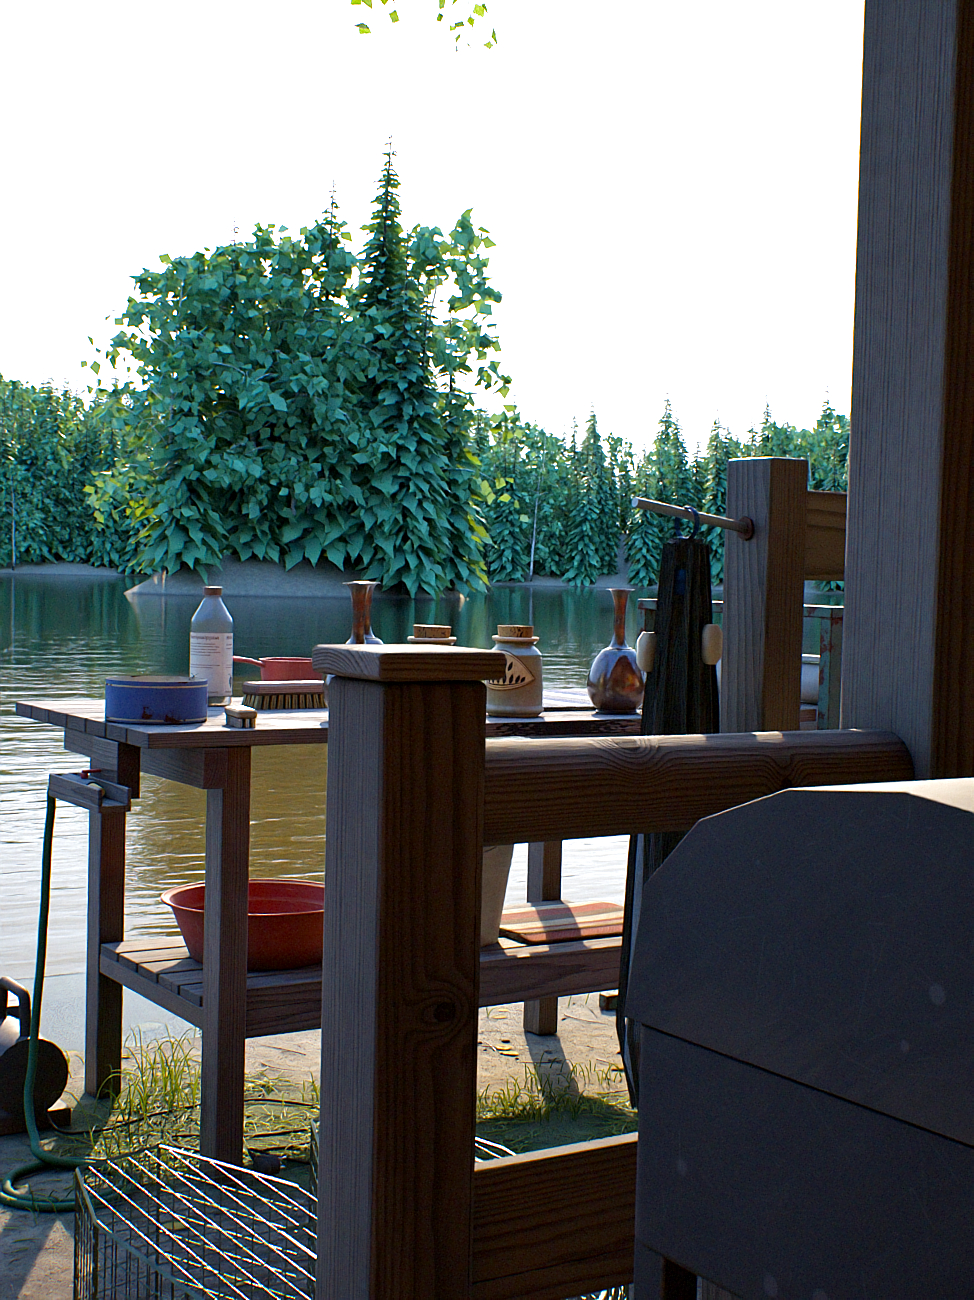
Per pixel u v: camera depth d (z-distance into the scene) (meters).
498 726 3.388
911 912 0.926
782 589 1.776
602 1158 1.452
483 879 3.631
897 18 1.605
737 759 1.483
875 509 1.628
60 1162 3.199
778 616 1.775
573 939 3.770
